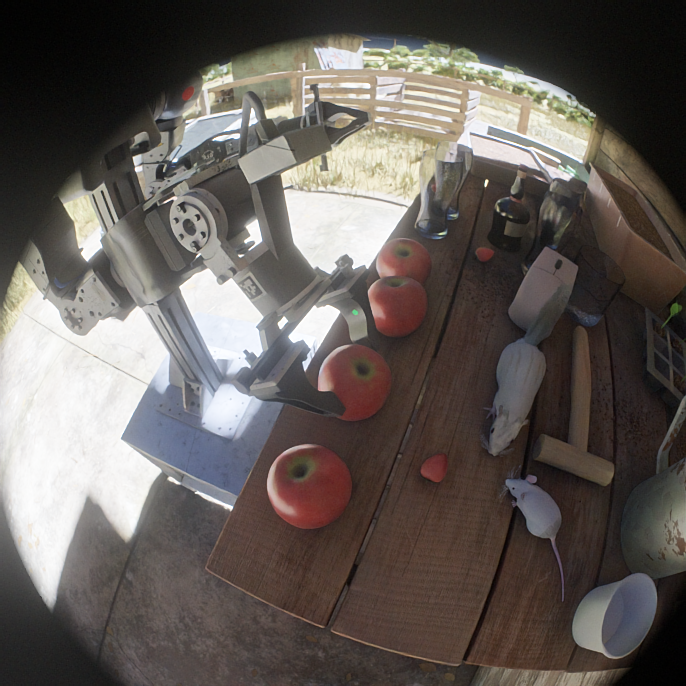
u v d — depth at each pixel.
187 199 0.178
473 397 0.361
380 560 0.281
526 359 0.323
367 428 0.342
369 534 0.857
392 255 0.385
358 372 0.302
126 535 1.030
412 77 1.854
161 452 0.721
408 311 0.347
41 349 1.486
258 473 0.316
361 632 0.248
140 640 0.823
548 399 0.363
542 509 0.274
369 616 0.256
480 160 0.611
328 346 0.389
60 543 0.951
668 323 0.464
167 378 0.820
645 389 0.378
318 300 0.285
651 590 0.197
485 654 0.233
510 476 0.319
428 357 0.385
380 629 0.250
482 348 0.394
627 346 0.416
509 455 0.330
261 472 0.317
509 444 0.322
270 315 0.245
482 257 0.461
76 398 1.313
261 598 0.260
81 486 1.100
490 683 0.714
